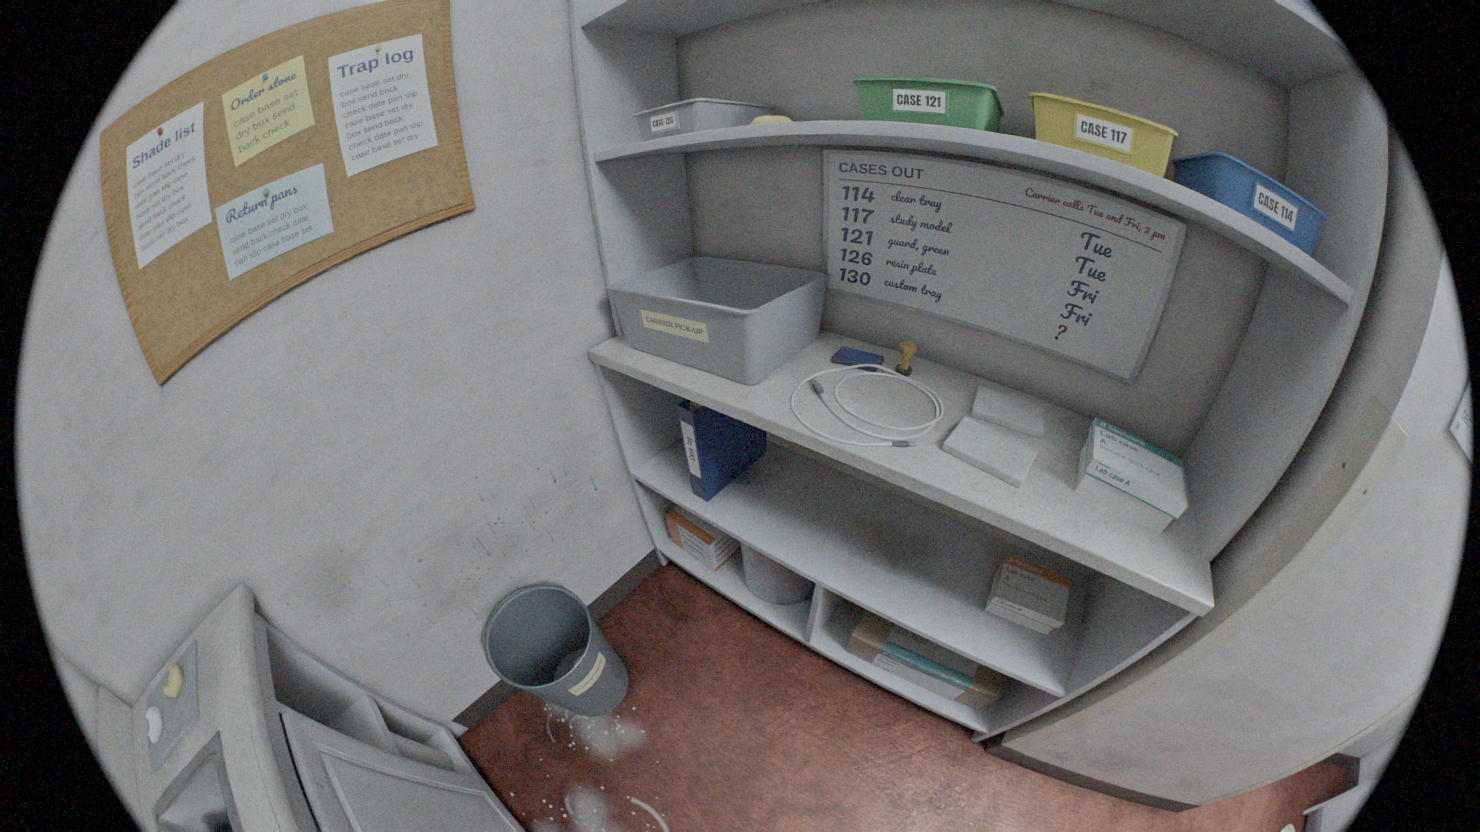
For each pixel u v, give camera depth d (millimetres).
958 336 706
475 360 674
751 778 848
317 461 459
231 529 316
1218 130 182
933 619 731
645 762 884
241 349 292
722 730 968
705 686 1082
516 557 915
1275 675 177
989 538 875
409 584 674
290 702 389
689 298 970
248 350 304
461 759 723
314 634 476
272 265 290
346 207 354
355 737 471
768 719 991
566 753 885
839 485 1056
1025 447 525
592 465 1029
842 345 829
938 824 666
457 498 734
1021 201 482
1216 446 371
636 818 743
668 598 1337
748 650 1175
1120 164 227
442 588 751
